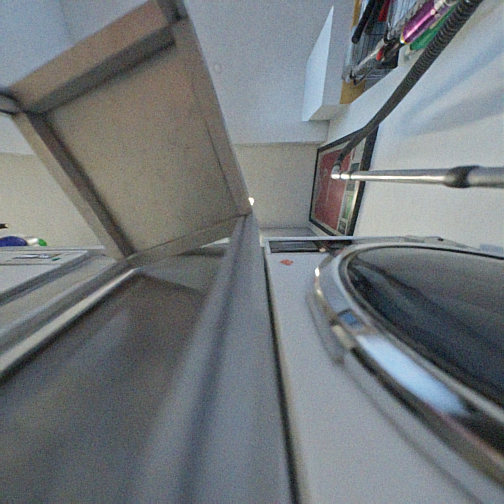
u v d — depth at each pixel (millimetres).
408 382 138
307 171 1785
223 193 436
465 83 533
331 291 246
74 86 336
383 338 169
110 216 466
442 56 596
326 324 218
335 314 211
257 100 1606
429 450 124
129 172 420
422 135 670
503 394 135
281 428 189
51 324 292
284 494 64
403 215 759
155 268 543
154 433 187
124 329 320
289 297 301
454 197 565
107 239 453
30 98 334
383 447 132
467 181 298
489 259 337
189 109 367
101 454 174
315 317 240
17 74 1121
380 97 888
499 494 99
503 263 324
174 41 324
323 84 1135
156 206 452
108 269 417
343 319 201
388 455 128
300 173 1794
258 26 1409
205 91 325
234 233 294
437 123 615
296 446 151
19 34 1133
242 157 1742
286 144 1660
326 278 278
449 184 326
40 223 1162
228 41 1448
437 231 619
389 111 642
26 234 1090
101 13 1394
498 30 460
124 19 288
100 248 663
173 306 377
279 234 1772
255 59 1491
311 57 1360
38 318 280
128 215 464
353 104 1125
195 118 373
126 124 379
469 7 380
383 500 110
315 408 155
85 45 302
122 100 362
